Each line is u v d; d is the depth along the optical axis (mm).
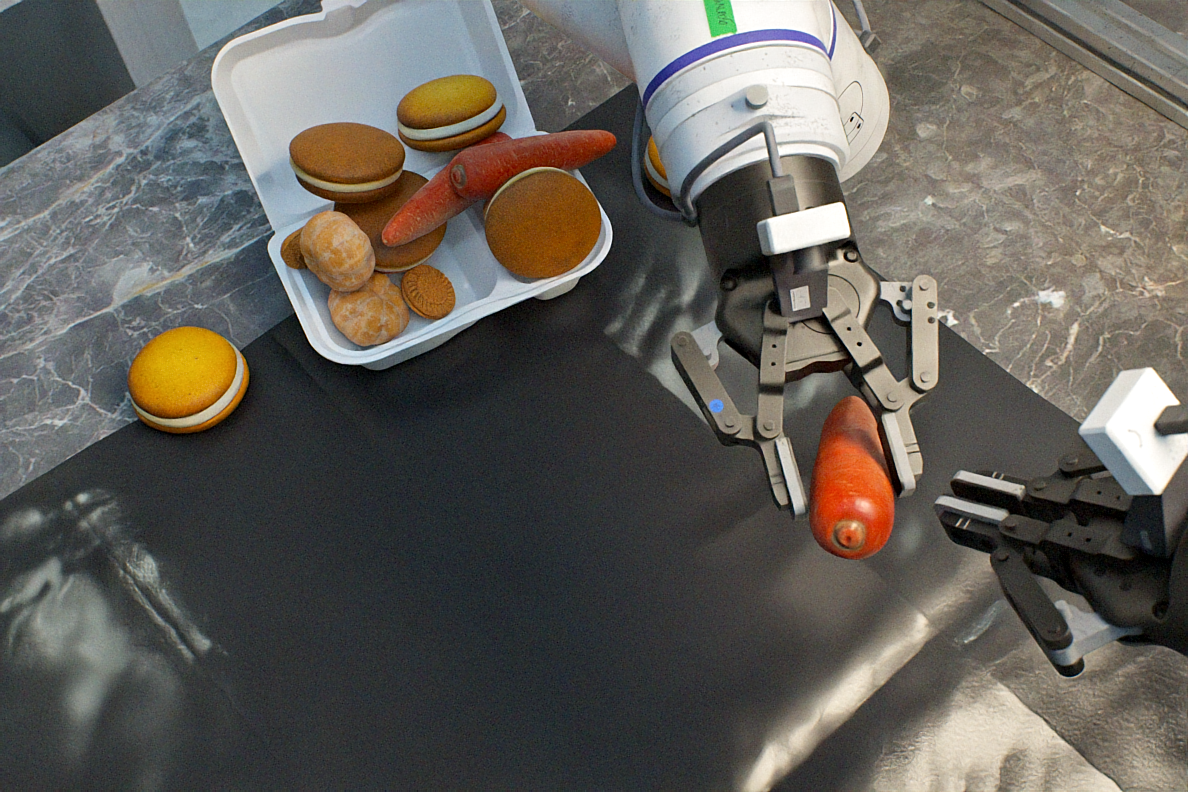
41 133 2462
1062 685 1034
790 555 1100
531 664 1069
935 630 1061
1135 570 679
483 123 1218
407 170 1231
